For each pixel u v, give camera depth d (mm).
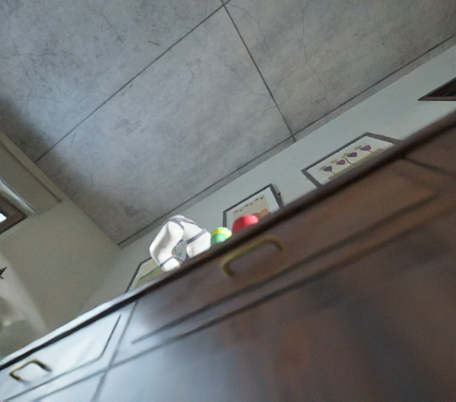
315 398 193
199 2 1805
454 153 328
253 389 228
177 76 2034
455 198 271
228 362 268
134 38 1905
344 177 417
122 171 2409
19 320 1593
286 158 2092
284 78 2048
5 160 2083
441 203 277
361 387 182
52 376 464
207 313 362
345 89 2089
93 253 2445
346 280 271
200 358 301
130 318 489
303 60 1987
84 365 438
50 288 1885
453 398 149
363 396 176
